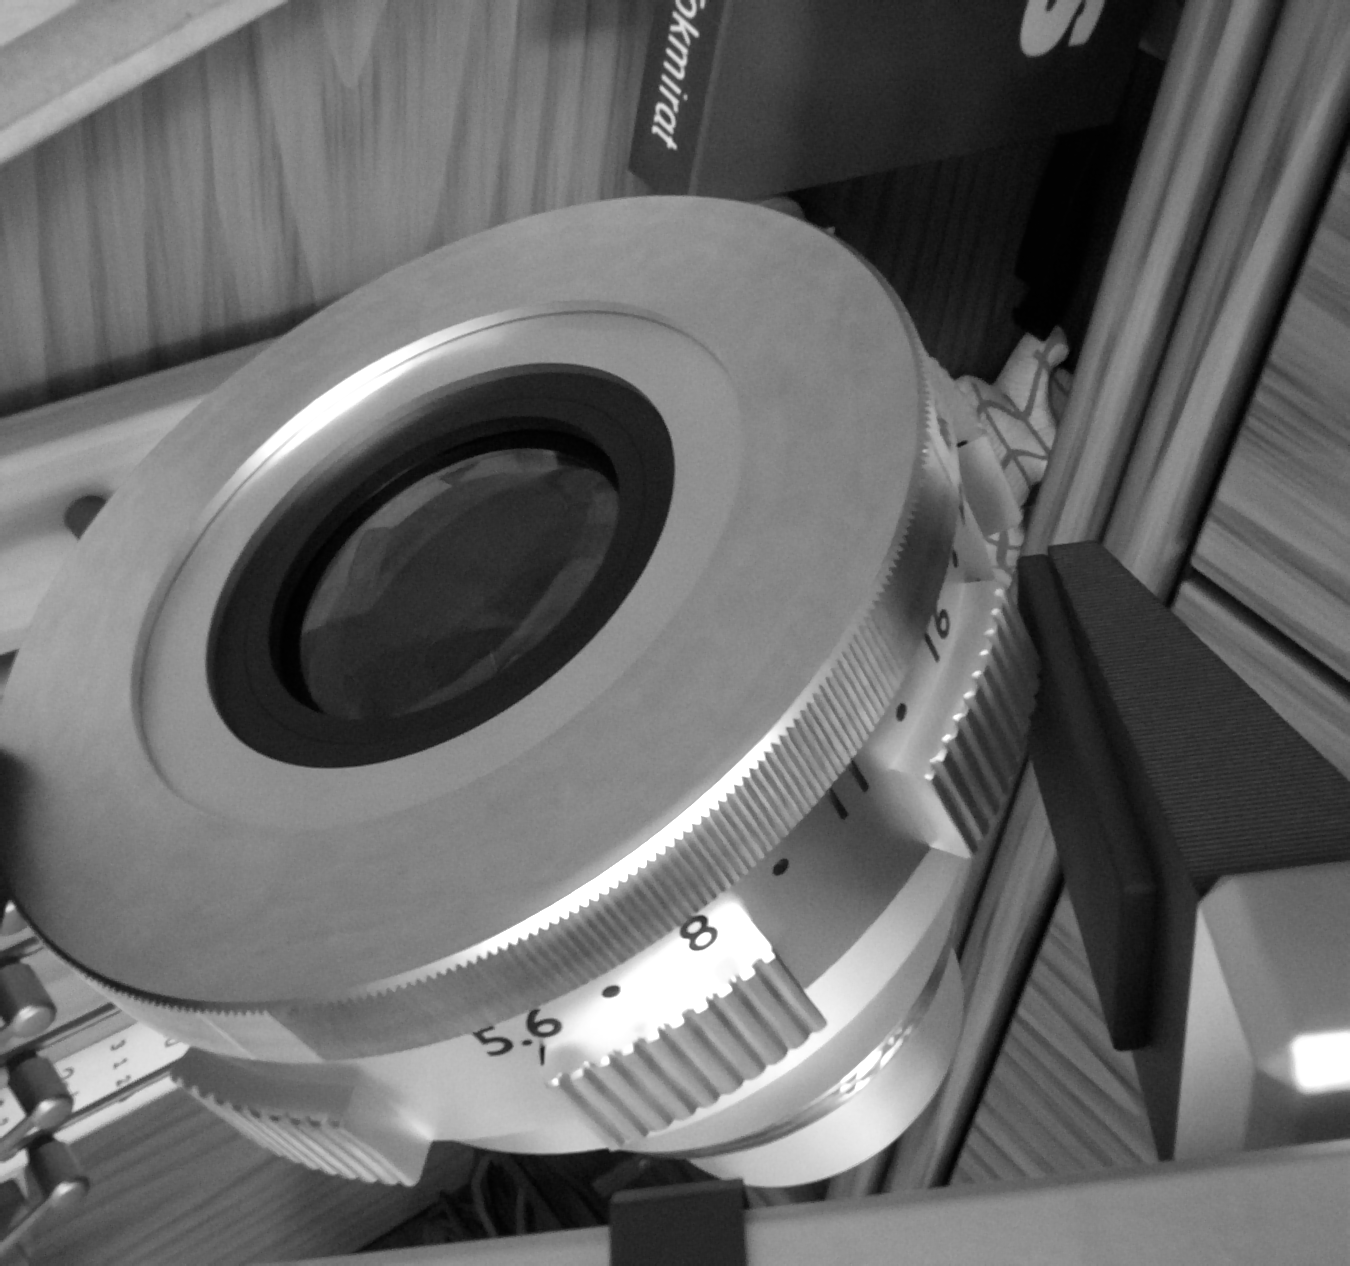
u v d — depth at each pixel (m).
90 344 0.364
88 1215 0.585
